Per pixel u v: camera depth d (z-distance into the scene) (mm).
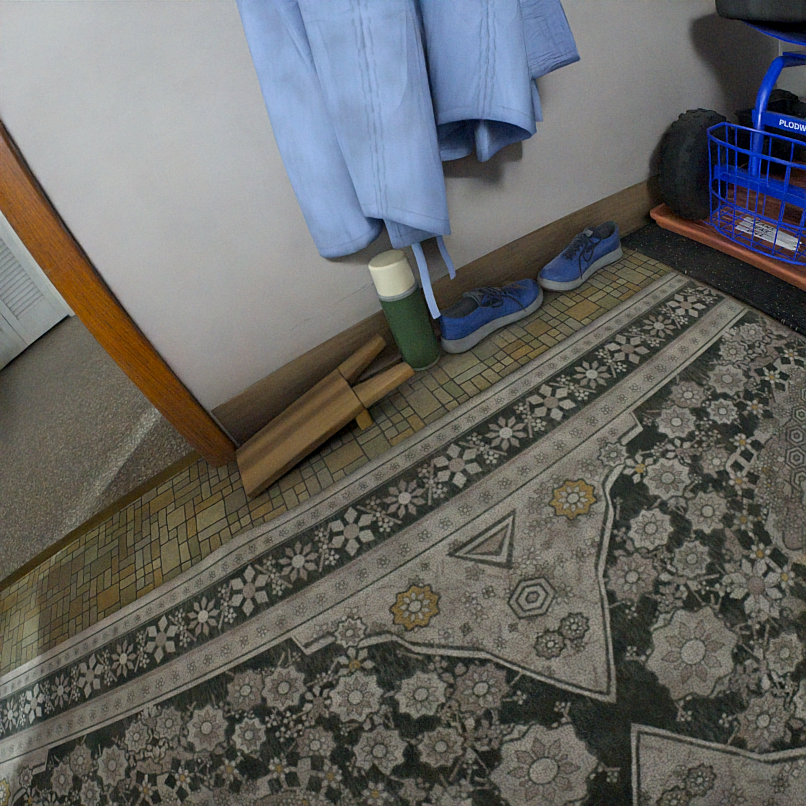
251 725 383
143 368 537
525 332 707
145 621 506
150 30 320
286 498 607
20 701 436
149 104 371
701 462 450
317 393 679
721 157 692
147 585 560
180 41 344
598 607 384
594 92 620
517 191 678
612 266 771
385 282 596
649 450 485
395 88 318
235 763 353
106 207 413
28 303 1749
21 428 1147
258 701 402
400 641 419
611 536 430
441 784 306
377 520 533
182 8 321
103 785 339
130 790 334
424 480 554
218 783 337
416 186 382
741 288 619
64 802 320
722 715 269
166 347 552
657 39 595
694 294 642
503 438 564
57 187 367
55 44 274
